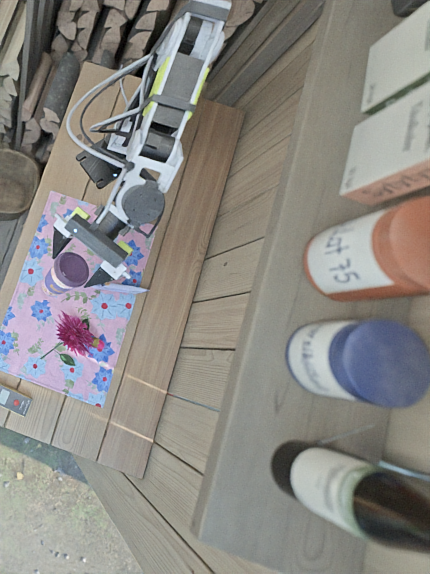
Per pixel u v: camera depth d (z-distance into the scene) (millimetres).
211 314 834
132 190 524
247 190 870
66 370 907
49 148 1663
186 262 951
